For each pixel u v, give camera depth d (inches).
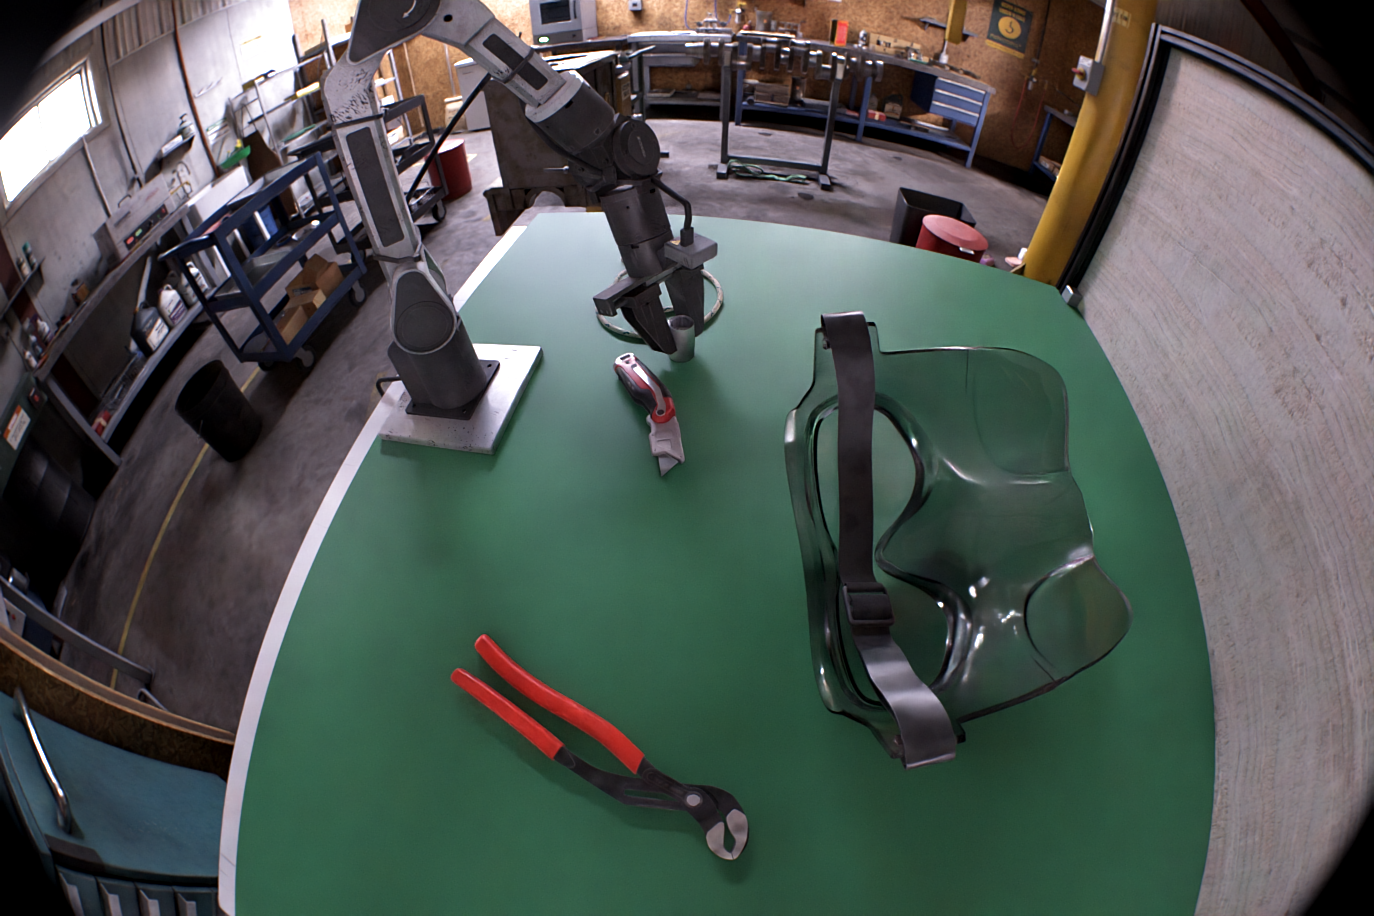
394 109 66.61
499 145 41.25
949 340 22.71
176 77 40.88
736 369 20.92
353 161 9.84
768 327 22.69
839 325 11.96
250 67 67.38
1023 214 112.53
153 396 67.99
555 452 18.26
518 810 10.86
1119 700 11.66
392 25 6.89
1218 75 6.31
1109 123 40.84
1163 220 15.70
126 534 46.01
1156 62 10.29
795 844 10.41
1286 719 5.32
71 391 44.49
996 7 91.67
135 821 7.73
